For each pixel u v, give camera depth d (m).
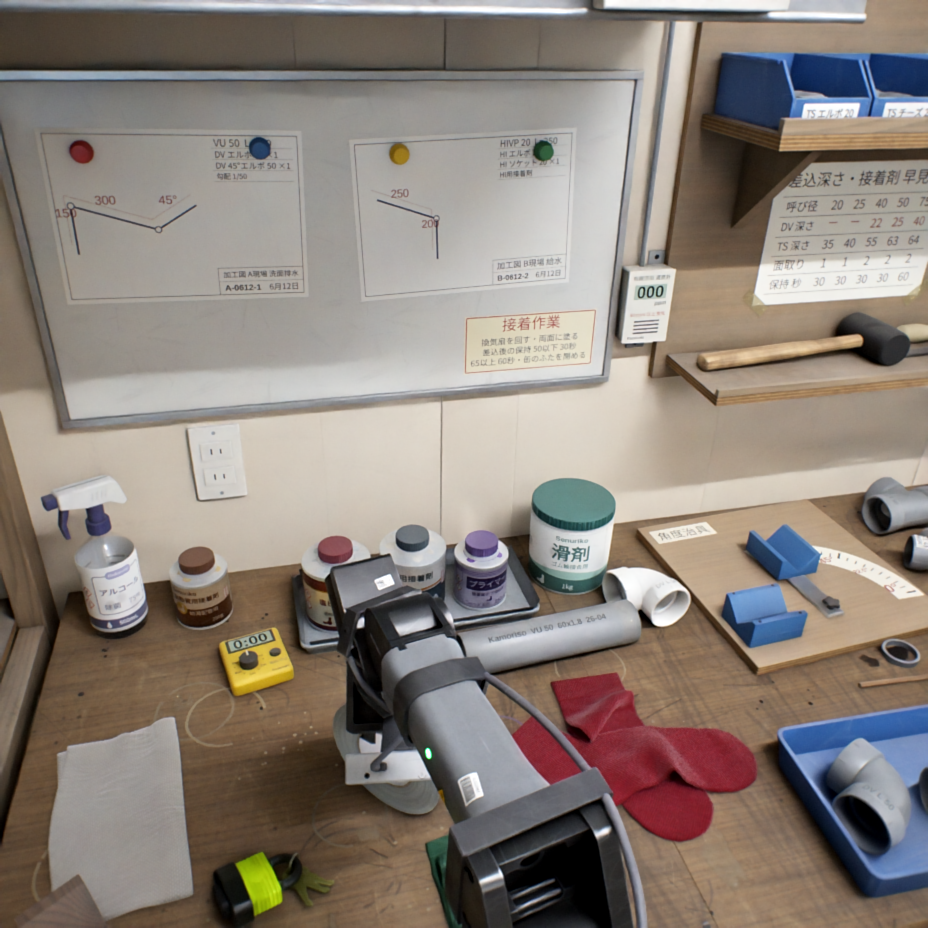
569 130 1.075
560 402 1.283
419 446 1.261
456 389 1.213
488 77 1.017
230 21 0.936
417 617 0.637
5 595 1.214
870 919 0.821
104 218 0.993
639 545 1.370
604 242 1.162
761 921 0.817
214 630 1.169
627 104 1.077
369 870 0.856
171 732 1.000
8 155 0.938
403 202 1.069
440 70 1.003
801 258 1.243
